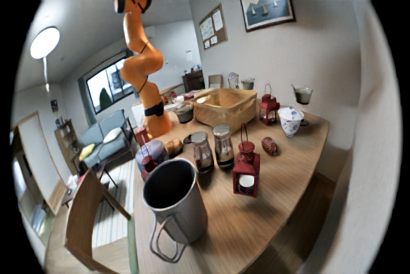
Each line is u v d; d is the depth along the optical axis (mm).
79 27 917
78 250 126
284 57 874
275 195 229
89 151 1628
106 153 1700
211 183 310
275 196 227
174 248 190
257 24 953
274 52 948
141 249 187
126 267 595
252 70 1295
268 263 527
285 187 234
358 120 333
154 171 217
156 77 3532
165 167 231
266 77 1155
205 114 565
